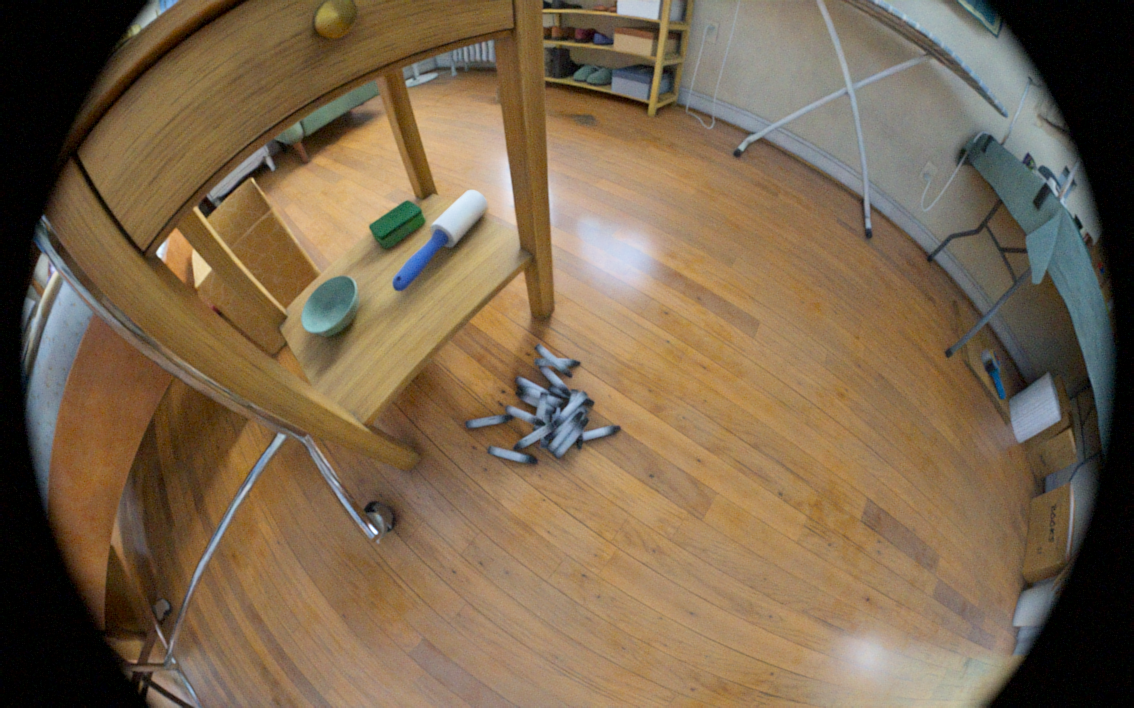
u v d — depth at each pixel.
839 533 0.436
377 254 0.506
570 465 0.525
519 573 0.438
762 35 0.781
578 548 0.459
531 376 0.602
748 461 0.521
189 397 0.542
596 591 0.425
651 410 0.571
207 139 0.077
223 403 0.262
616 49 1.011
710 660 0.350
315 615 0.354
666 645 0.373
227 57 0.053
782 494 0.487
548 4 0.980
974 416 0.513
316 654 0.310
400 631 0.370
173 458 0.443
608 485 0.509
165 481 0.401
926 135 0.566
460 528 0.470
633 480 0.513
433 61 1.837
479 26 0.176
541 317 0.648
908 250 0.890
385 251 0.509
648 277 0.720
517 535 0.468
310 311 0.414
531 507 0.491
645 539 0.465
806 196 0.965
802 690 0.277
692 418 0.563
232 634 0.263
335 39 0.104
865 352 0.632
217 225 0.541
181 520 0.365
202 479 0.439
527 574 0.438
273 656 0.274
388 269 0.487
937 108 0.434
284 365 0.605
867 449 0.513
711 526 0.470
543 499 0.498
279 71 0.090
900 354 0.631
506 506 0.491
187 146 0.066
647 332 0.650
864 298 0.723
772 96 0.997
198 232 0.226
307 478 0.487
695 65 1.100
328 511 0.461
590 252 0.756
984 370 0.573
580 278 0.716
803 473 0.503
